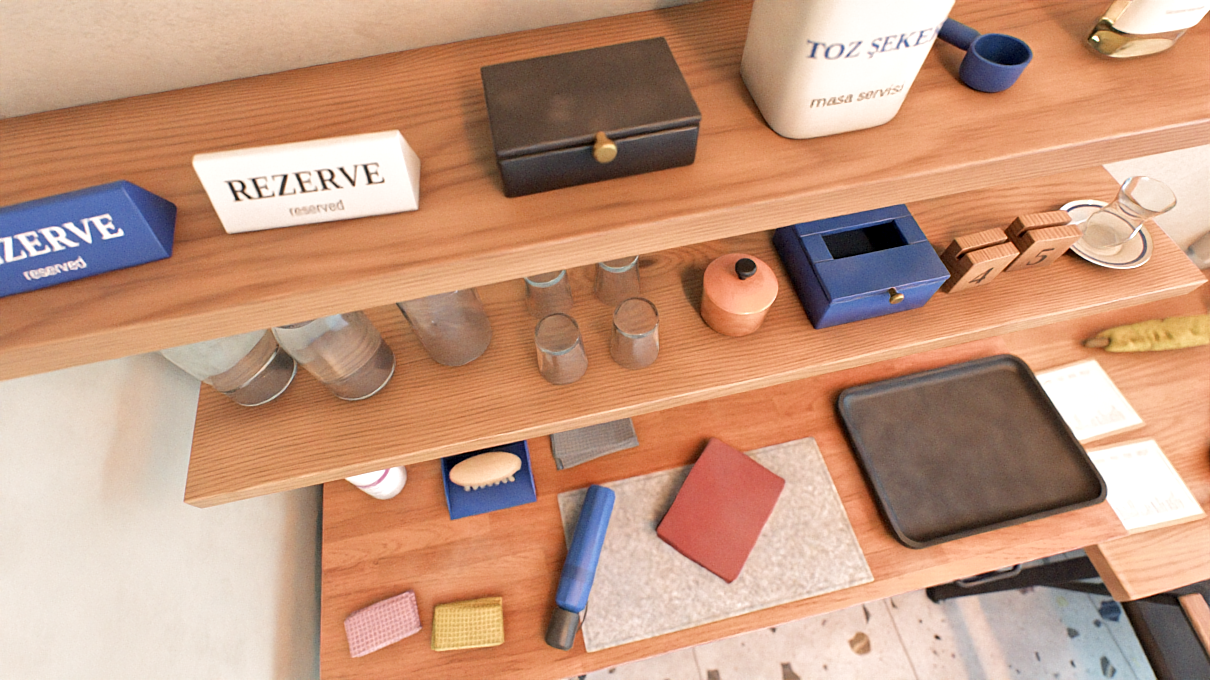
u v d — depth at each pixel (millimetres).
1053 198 763
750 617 855
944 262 684
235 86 453
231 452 626
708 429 1006
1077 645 1587
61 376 598
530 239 363
